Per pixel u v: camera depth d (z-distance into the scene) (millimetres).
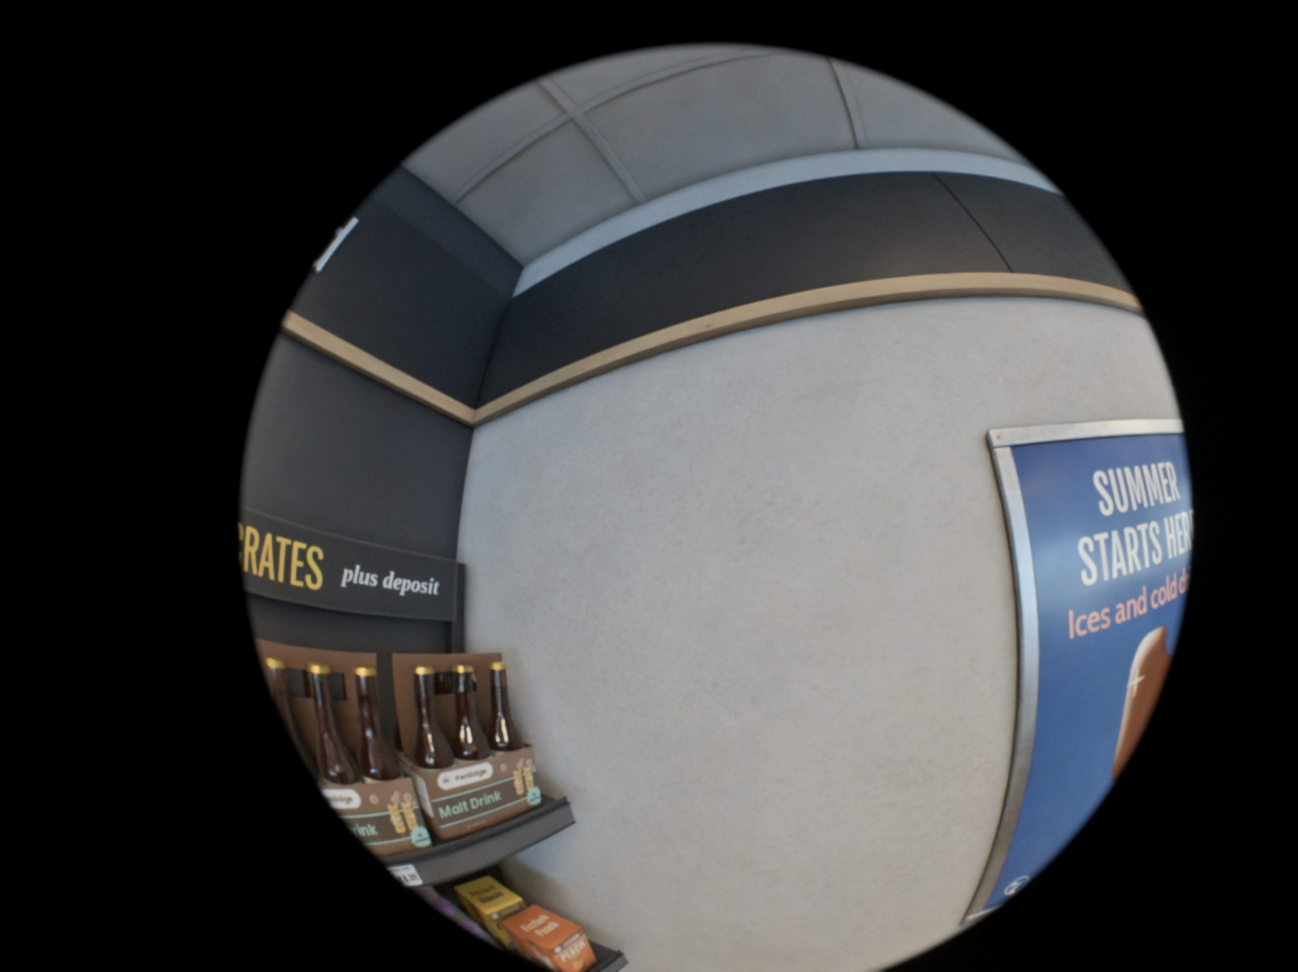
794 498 476
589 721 513
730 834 403
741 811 408
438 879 195
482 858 272
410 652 534
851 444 463
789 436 495
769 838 385
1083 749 250
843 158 587
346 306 397
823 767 389
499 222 732
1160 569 245
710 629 479
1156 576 248
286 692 163
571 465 626
